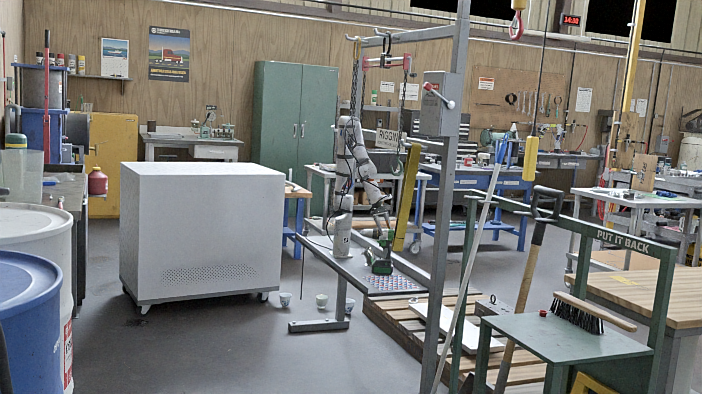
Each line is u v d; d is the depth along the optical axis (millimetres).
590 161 9634
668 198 4943
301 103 7188
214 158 7393
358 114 3744
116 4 6694
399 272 3111
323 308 4304
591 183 9722
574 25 9003
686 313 2103
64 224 1885
